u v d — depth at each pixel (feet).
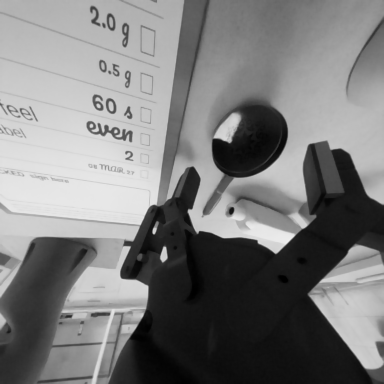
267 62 0.276
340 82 0.304
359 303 2.914
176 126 0.346
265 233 0.527
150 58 0.254
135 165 0.425
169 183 0.492
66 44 0.237
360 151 0.437
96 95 0.292
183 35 0.236
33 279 1.299
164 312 0.197
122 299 5.005
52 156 0.392
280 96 0.320
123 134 0.354
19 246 1.660
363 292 2.865
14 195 0.501
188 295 0.168
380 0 0.226
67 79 0.271
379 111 0.351
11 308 1.169
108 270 5.668
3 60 0.249
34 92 0.284
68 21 0.219
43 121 0.325
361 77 0.275
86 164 0.416
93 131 0.345
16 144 0.363
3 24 0.219
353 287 2.806
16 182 0.457
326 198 0.181
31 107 0.303
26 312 1.184
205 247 0.220
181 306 0.190
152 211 0.346
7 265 5.467
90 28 0.225
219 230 0.793
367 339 2.773
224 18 0.234
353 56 0.274
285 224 0.568
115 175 0.450
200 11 0.218
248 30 0.244
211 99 0.319
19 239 1.530
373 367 2.675
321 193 0.177
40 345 1.159
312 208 0.212
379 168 0.492
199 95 0.312
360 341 2.869
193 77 0.289
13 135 0.346
